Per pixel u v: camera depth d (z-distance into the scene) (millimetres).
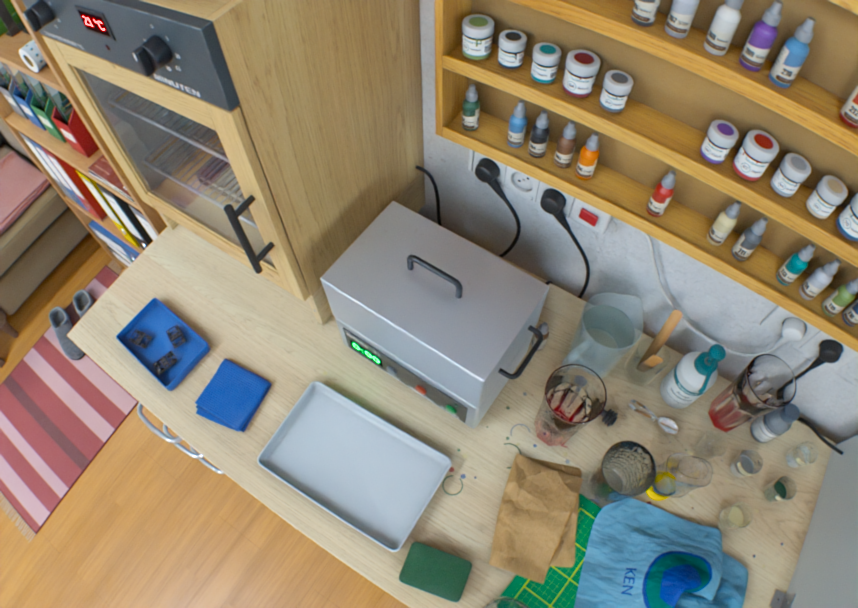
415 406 901
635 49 579
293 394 911
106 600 1482
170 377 922
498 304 730
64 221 1857
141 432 1752
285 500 827
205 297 1003
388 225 793
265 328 971
